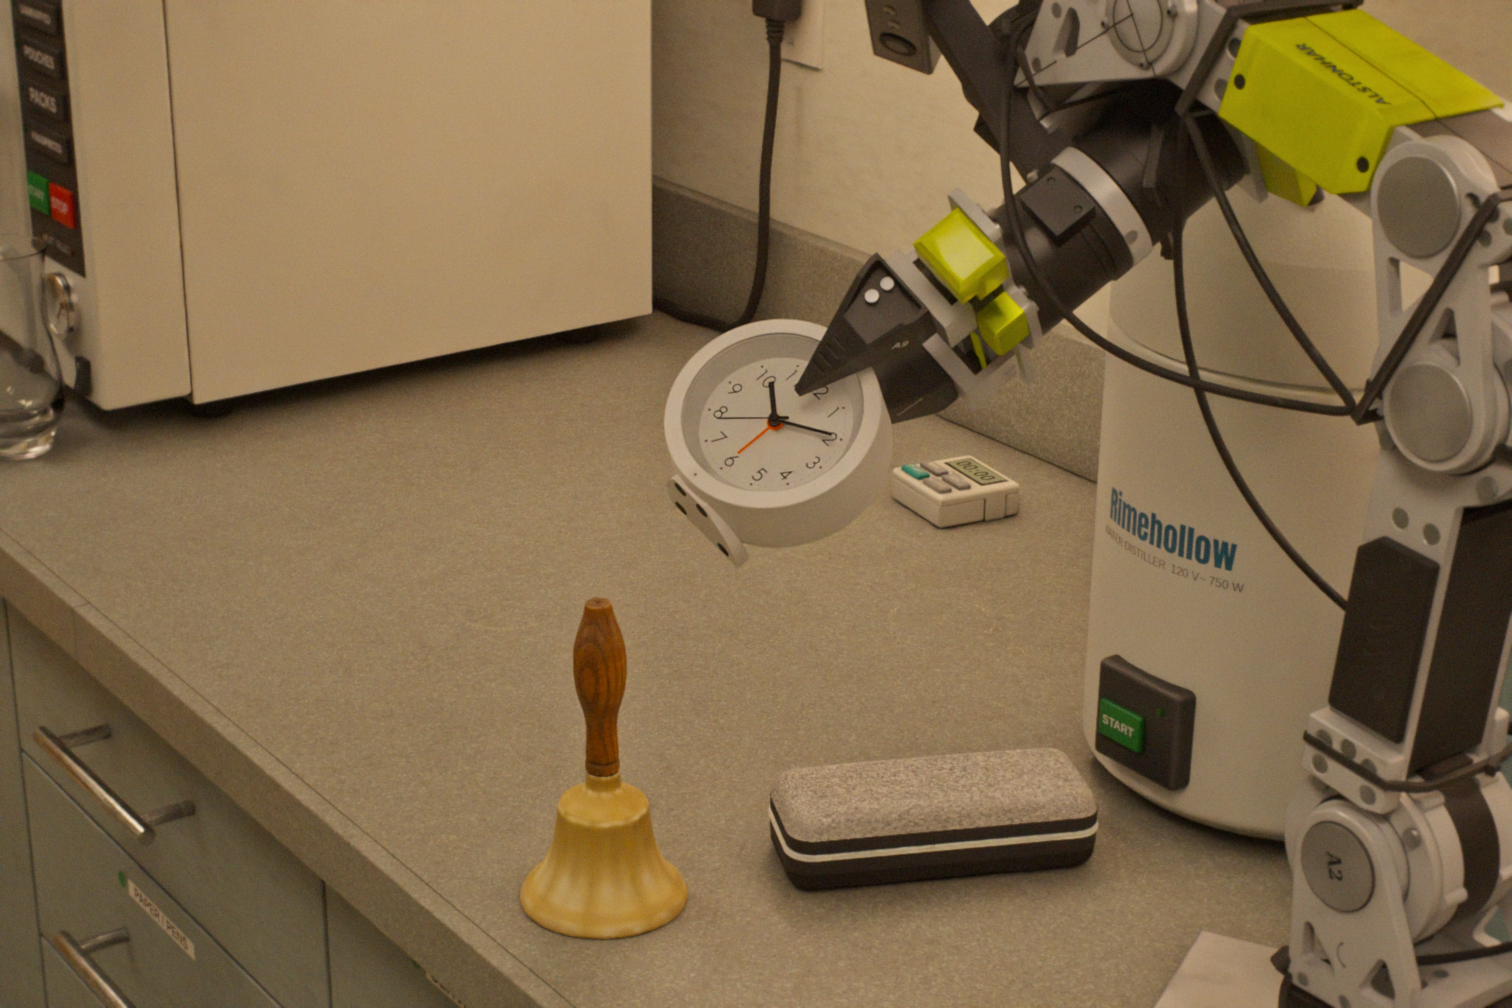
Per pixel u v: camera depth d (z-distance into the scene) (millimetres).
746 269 2094
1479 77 1483
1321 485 1223
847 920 1239
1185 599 1276
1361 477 1219
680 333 2117
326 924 1433
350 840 1308
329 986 1448
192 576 1626
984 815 1265
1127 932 1232
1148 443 1272
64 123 1767
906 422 1917
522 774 1378
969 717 1449
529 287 2012
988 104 1072
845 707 1459
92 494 1759
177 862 1605
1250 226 1196
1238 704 1276
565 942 1217
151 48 1765
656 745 1412
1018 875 1282
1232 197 1200
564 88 1975
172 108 1789
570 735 1422
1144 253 1060
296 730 1424
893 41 1126
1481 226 888
